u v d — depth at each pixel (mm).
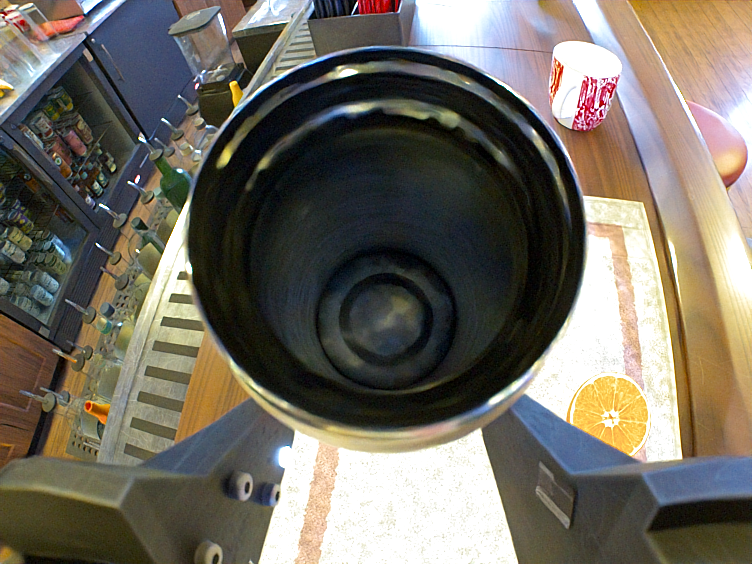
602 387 289
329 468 325
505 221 72
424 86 58
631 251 373
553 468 73
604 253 377
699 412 287
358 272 183
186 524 61
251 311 61
